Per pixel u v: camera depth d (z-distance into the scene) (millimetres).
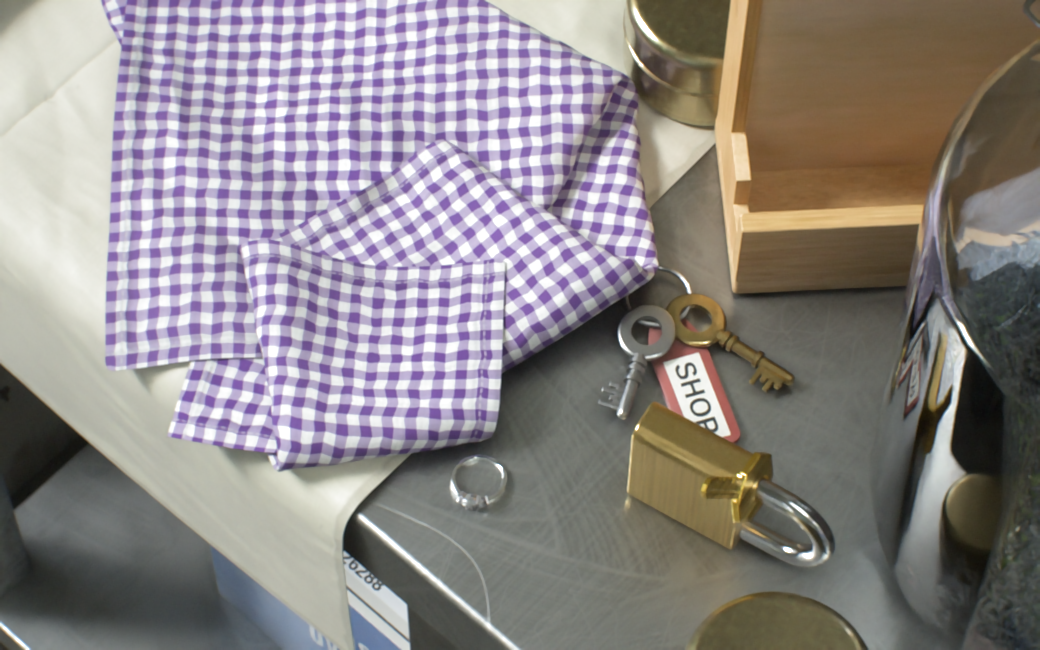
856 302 1133
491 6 1181
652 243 1135
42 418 2063
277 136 1158
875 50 1086
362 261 1132
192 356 1112
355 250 1134
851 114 1120
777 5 1059
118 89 1165
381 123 1159
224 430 1099
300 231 1139
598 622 1065
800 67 1092
